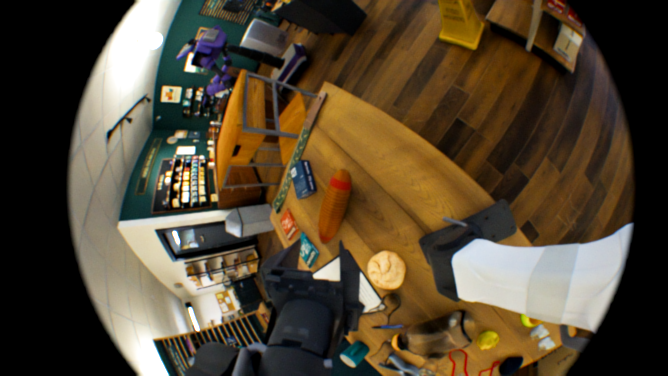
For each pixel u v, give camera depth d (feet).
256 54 4.700
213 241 8.130
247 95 2.528
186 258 6.647
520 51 1.473
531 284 0.184
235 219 6.705
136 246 3.260
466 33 1.966
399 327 1.150
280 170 7.693
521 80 1.717
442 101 3.011
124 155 2.914
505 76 1.950
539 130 1.693
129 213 2.991
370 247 1.367
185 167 7.396
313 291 0.426
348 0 3.087
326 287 0.442
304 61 5.569
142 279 3.082
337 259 1.625
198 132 10.192
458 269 0.459
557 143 1.424
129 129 3.036
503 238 0.678
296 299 0.427
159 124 7.111
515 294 0.224
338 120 1.516
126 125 2.619
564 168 1.357
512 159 2.195
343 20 3.680
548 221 1.649
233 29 6.749
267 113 5.857
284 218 2.257
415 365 1.026
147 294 2.951
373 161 1.301
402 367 1.027
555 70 0.977
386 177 1.236
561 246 0.172
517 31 1.133
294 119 3.930
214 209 7.164
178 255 6.236
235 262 9.928
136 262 3.064
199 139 10.035
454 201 0.924
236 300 11.883
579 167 1.049
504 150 2.292
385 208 1.257
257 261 11.062
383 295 1.297
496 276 0.302
